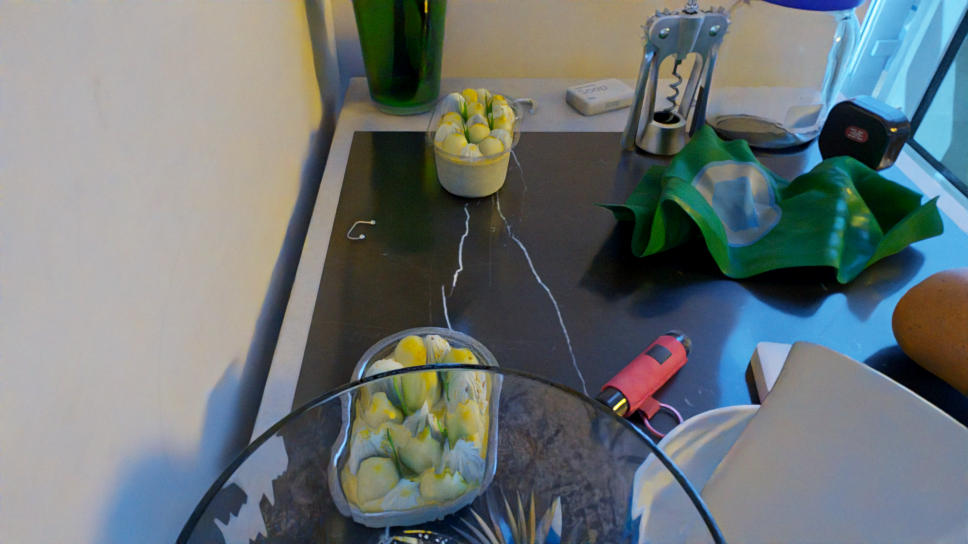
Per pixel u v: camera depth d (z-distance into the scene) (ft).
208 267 1.002
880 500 0.494
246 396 1.184
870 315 1.260
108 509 0.706
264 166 1.309
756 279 1.336
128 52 0.757
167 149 0.860
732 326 1.229
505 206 1.522
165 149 0.854
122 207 0.740
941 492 0.479
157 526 0.823
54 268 0.613
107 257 0.707
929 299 1.072
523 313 1.245
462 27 2.124
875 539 0.492
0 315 0.539
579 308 1.259
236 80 1.141
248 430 1.194
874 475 0.500
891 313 1.266
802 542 0.514
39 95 0.592
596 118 1.879
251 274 1.218
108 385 0.707
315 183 1.805
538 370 1.136
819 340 1.206
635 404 1.040
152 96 0.817
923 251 1.420
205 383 0.987
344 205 1.512
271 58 1.367
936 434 0.481
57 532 0.614
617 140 1.776
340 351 1.161
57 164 0.618
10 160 0.552
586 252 1.394
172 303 0.872
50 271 0.606
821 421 0.539
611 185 1.601
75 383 0.645
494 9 2.090
